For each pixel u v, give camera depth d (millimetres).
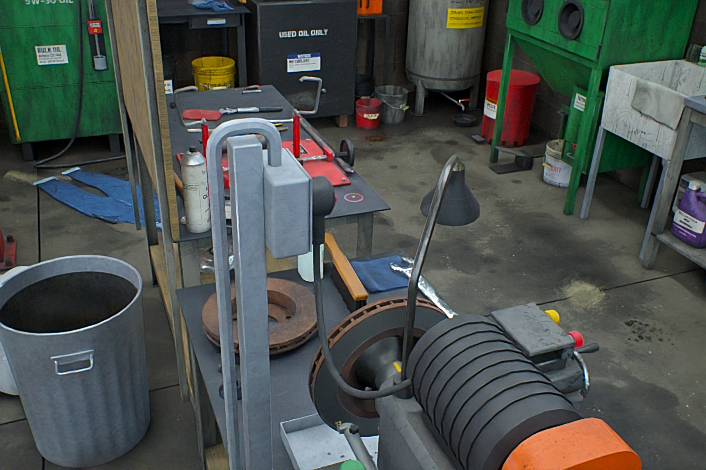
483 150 4963
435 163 4732
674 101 3295
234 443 1183
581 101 3967
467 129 5328
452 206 1159
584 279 3495
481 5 5161
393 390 990
